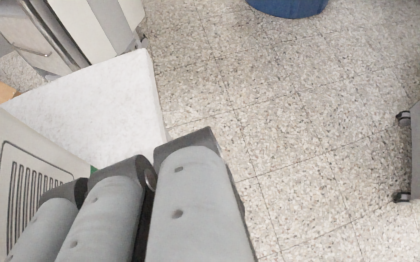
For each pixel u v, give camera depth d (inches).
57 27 26.72
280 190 35.58
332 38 47.28
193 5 54.06
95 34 29.29
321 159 36.99
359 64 44.11
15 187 3.51
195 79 44.96
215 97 43.04
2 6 25.11
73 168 5.76
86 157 7.81
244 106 41.90
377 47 45.80
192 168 2.05
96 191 2.28
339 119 39.57
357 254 30.16
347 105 40.55
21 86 48.96
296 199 34.78
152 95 8.67
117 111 8.47
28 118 8.73
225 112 41.68
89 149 7.93
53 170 4.86
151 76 9.31
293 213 33.96
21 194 3.63
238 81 44.10
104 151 7.86
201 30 50.22
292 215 33.85
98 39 30.19
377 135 37.71
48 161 4.74
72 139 8.15
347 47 46.08
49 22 25.19
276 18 50.46
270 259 31.45
